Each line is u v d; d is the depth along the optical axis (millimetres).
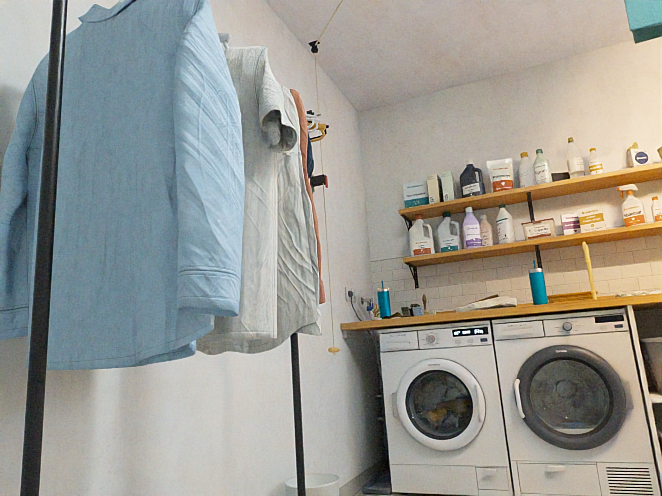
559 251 3012
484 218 3151
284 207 1234
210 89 891
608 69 3084
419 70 3240
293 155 1266
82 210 966
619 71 3056
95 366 891
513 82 3308
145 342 820
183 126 849
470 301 3169
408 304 3327
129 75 984
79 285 933
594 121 3064
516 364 2442
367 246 3477
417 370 2582
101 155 970
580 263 2954
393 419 2635
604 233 2714
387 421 2645
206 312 836
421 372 2578
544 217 3083
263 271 1055
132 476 1328
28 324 941
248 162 1100
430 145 3465
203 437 1611
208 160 849
